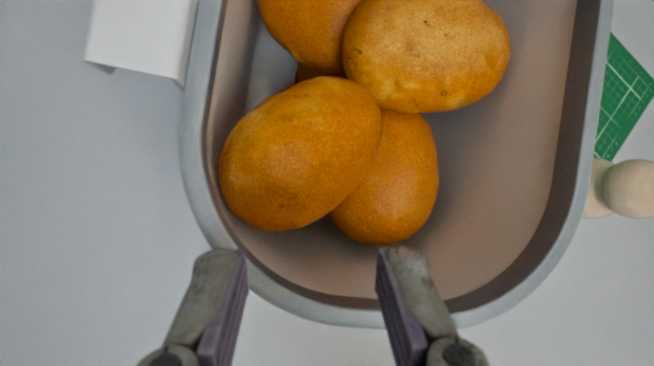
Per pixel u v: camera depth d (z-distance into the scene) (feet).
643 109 1.669
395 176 0.752
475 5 0.693
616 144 1.635
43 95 1.165
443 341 0.269
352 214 0.777
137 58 0.395
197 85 0.448
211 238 0.454
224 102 0.692
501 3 0.807
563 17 0.646
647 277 1.681
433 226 0.858
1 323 1.139
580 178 0.567
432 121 1.001
